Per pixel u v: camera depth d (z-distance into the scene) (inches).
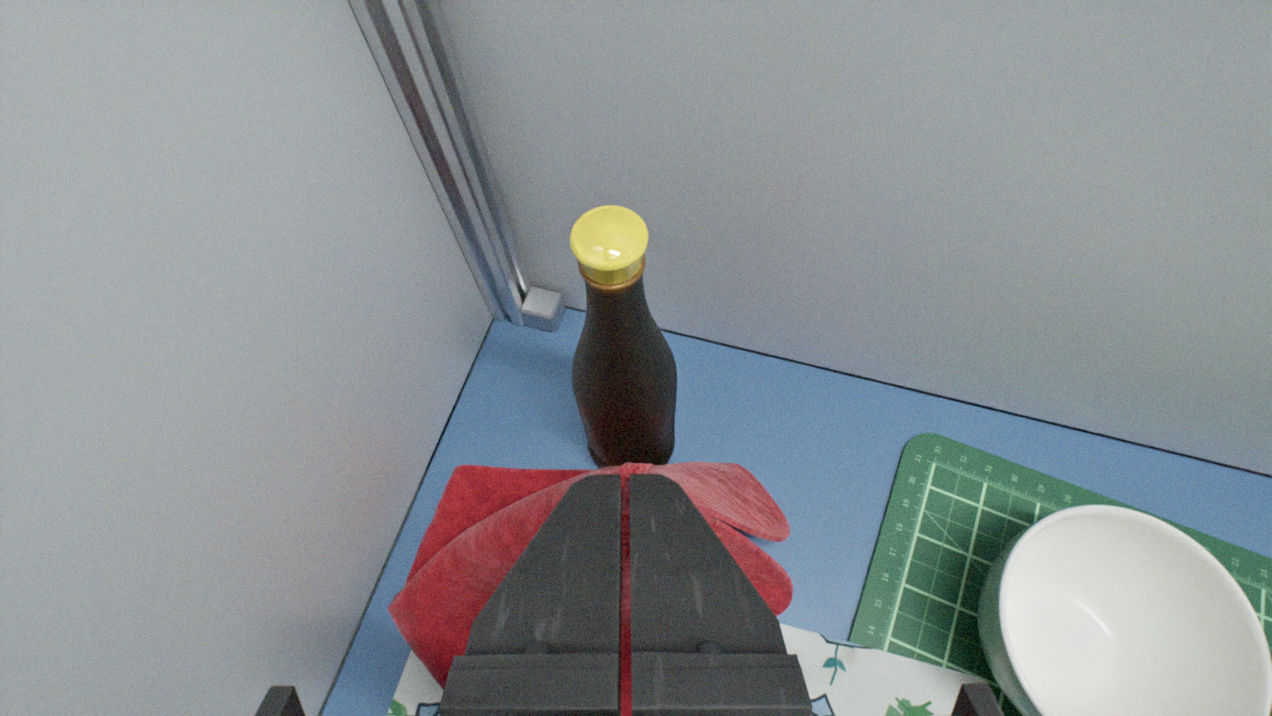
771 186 9.46
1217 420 11.14
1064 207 8.19
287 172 7.50
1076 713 10.14
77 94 5.05
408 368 11.47
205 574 7.76
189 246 6.44
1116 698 10.21
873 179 8.76
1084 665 10.61
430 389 12.53
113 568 6.46
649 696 4.78
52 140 4.96
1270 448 11.39
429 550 12.10
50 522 5.69
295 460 8.96
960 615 11.32
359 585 11.63
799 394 13.49
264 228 7.36
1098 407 11.92
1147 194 7.64
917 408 13.20
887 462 12.74
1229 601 9.27
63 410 5.57
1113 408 11.80
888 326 11.68
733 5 7.15
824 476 12.69
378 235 9.59
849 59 7.31
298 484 9.16
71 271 5.35
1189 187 7.38
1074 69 6.61
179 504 7.11
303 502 9.38
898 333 11.78
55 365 5.41
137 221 5.83
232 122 6.57
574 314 14.66
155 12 5.50
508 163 10.82
